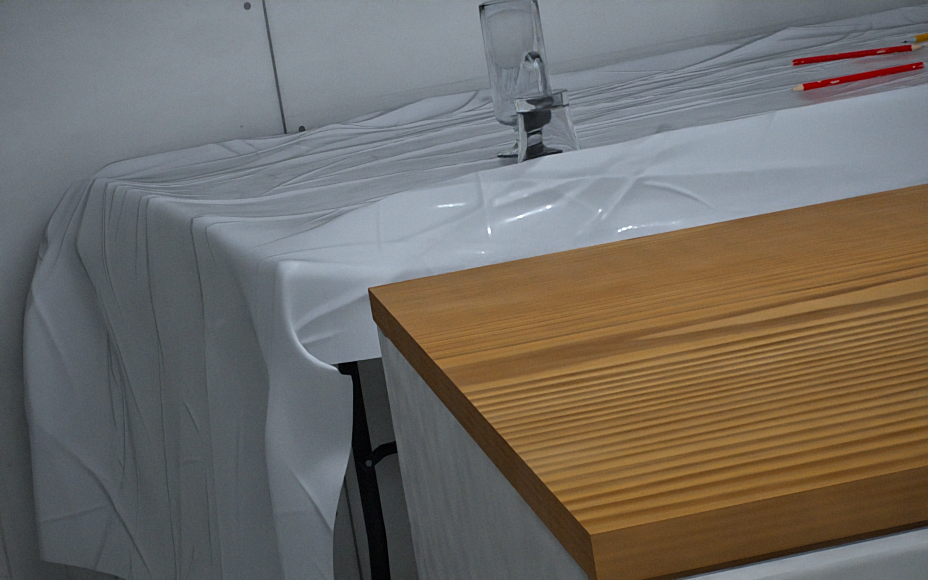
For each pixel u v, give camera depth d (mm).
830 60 2719
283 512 1994
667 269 1363
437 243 2015
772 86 2565
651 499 904
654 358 1142
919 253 1291
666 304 1265
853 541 880
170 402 2336
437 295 1399
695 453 959
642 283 1334
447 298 1385
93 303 2561
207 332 2158
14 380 2743
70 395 2582
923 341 1086
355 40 2851
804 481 894
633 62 2951
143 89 2764
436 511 1326
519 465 1005
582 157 2091
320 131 2737
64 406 2585
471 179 2057
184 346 2258
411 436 1379
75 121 2739
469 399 1119
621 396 1076
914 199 1460
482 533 1157
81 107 2740
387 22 2863
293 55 2825
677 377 1095
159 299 2293
